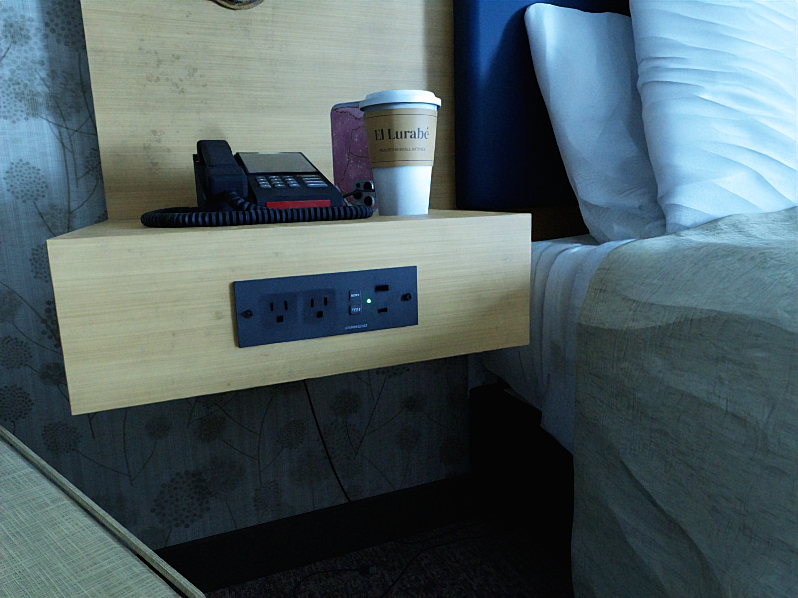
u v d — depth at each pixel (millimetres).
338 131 769
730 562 460
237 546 993
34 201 804
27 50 773
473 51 911
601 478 622
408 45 924
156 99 798
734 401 453
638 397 551
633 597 596
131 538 357
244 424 974
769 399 427
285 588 993
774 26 810
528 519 841
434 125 634
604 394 604
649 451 544
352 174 770
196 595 304
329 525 1056
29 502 406
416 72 937
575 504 691
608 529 622
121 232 485
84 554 344
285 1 841
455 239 555
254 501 1004
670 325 512
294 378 515
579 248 714
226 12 814
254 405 976
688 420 495
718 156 697
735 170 687
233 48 825
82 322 442
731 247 523
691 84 756
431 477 1140
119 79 777
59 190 814
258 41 836
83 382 449
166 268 458
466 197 954
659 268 557
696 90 748
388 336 544
